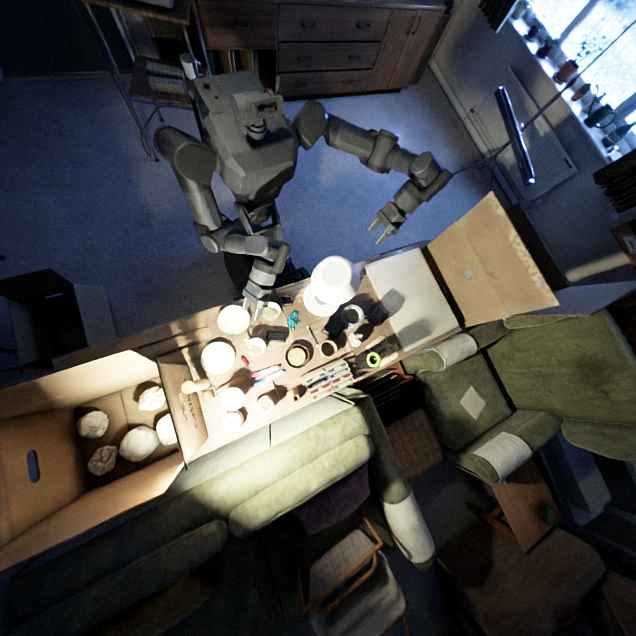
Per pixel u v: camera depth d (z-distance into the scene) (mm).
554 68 2183
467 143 2897
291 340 1116
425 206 2495
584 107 2084
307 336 1137
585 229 2304
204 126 708
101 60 2110
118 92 2067
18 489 627
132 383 877
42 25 2073
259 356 1009
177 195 1948
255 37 1854
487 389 1600
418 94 2931
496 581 1363
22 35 2009
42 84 1939
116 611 708
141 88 1571
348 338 1178
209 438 950
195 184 729
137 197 1874
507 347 1595
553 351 1377
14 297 1311
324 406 1280
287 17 1818
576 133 2152
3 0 2053
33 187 1730
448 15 2405
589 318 1216
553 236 2544
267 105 640
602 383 1235
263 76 2350
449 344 1430
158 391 903
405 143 2667
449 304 1421
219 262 1884
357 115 2617
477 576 1423
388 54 2355
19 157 1761
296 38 1958
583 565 1299
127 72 2133
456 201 2610
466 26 2632
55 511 696
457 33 2730
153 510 834
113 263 1717
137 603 806
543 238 2629
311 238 2113
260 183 818
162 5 1198
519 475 1512
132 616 790
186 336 1010
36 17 2080
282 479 916
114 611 705
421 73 2868
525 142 2454
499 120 2590
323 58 2168
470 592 1366
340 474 923
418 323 1258
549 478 2023
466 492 1845
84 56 2084
